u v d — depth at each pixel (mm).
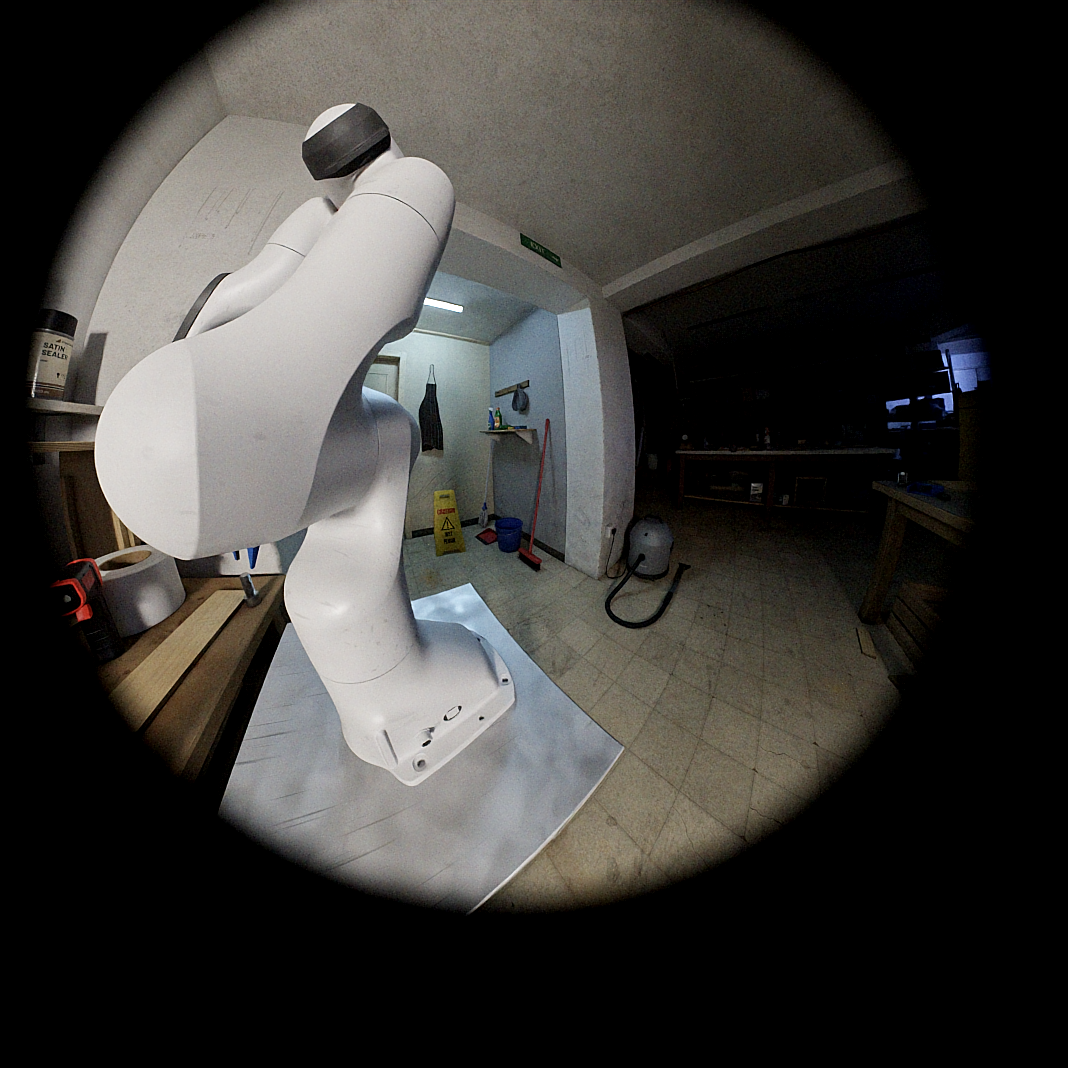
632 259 1118
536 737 91
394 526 149
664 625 711
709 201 525
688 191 523
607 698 423
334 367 82
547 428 1717
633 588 1078
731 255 720
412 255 118
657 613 787
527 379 1983
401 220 102
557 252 1150
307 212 121
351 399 98
